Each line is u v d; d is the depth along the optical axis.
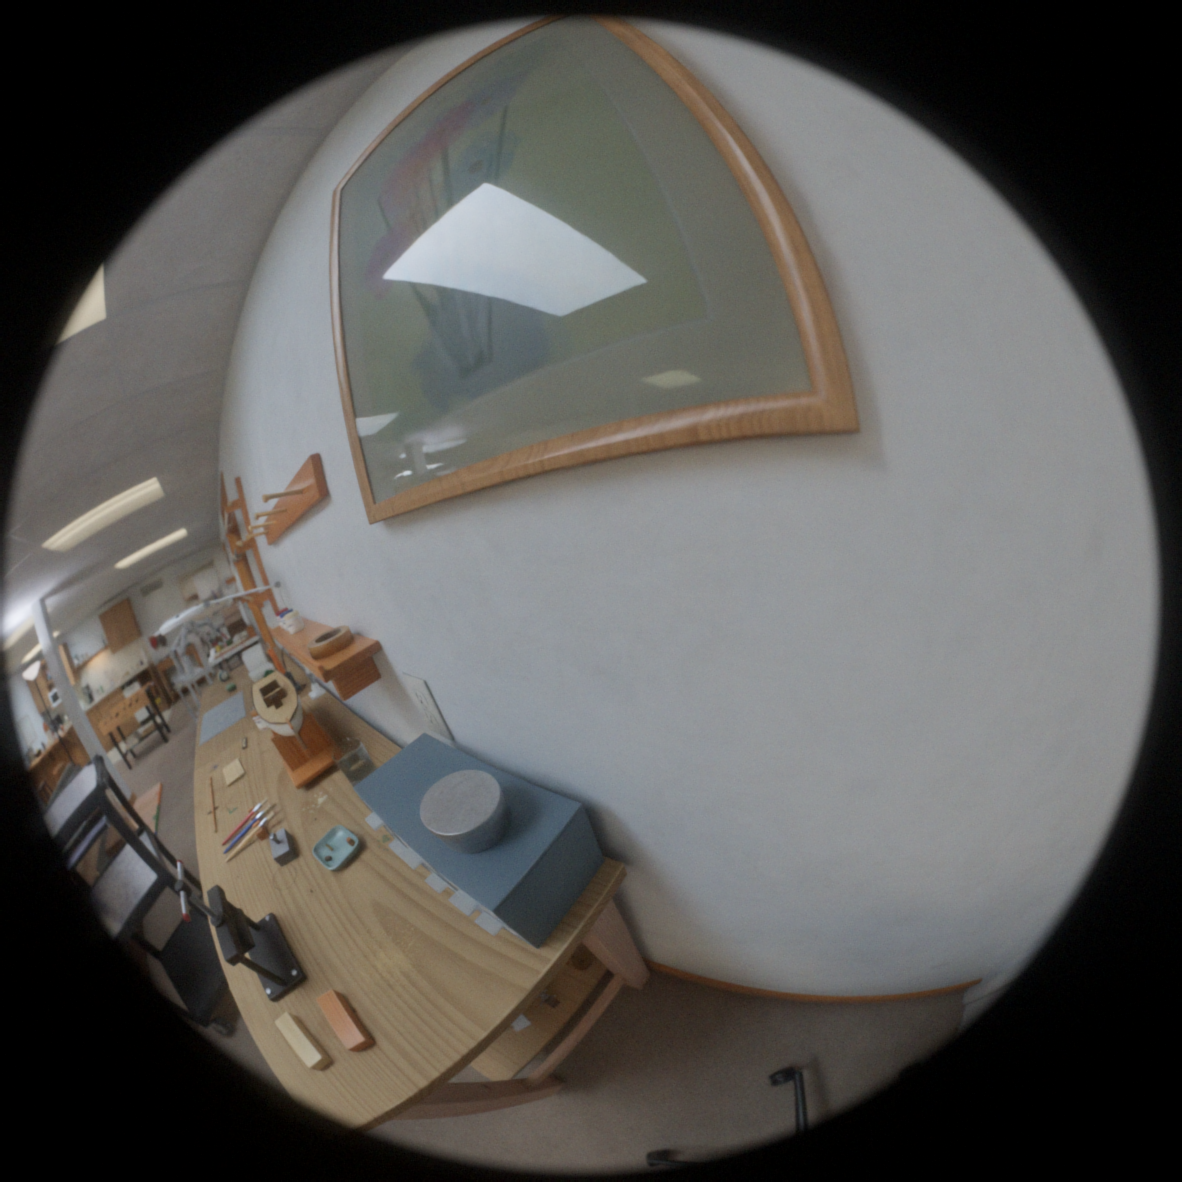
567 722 0.335
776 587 0.185
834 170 0.054
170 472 1.230
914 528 0.128
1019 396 0.060
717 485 0.181
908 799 0.169
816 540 0.162
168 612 3.687
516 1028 0.400
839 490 0.146
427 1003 0.193
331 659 0.489
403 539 0.367
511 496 0.261
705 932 0.418
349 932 0.273
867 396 0.118
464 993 0.213
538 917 0.278
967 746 0.132
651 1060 0.368
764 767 0.234
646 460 0.197
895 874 0.188
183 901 0.108
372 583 0.459
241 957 0.119
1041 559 0.078
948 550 0.119
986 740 0.121
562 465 0.206
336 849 0.416
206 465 1.563
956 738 0.137
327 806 0.520
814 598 0.174
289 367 0.415
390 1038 0.131
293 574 0.773
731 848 0.291
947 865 0.149
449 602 0.361
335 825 0.474
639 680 0.266
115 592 2.372
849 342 0.111
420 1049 0.127
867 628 0.161
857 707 0.178
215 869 0.301
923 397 0.100
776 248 0.096
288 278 0.338
